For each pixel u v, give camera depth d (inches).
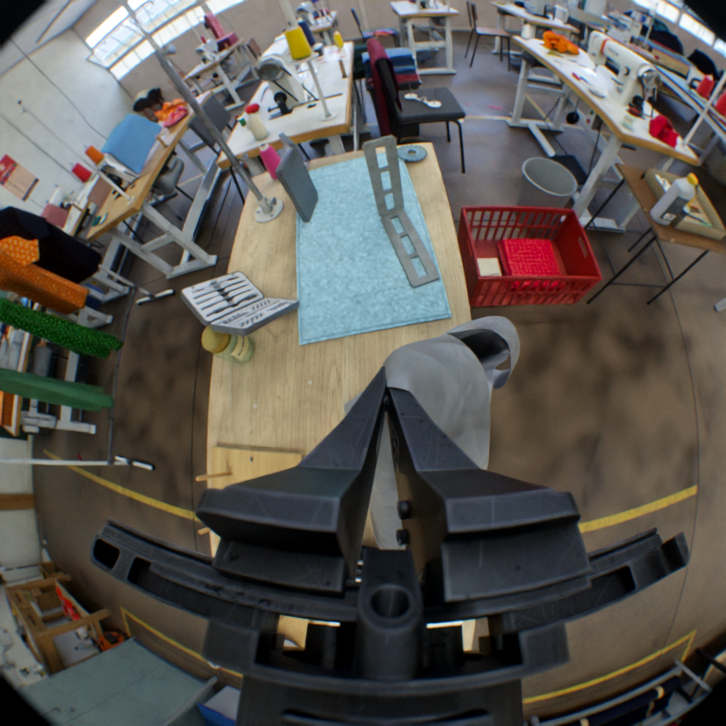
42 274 29.43
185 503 52.02
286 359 20.02
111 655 31.04
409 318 18.78
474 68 74.38
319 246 21.78
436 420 4.37
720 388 32.30
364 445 2.84
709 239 19.86
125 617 46.50
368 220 21.52
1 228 20.72
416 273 19.23
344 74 33.72
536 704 24.05
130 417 61.29
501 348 13.61
